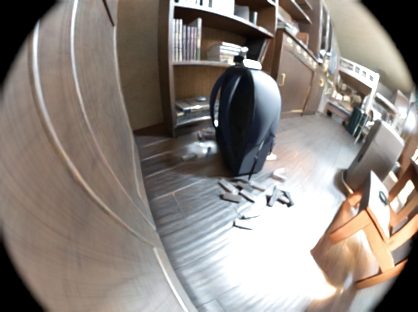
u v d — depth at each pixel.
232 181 0.512
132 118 0.767
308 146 0.786
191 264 0.275
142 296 0.062
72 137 0.056
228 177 0.528
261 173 0.552
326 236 0.295
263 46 0.612
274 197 0.422
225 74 0.400
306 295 0.155
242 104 0.377
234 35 0.673
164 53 0.459
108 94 0.190
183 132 0.763
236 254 0.300
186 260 0.283
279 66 0.678
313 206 0.408
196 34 0.421
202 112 0.743
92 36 0.064
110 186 0.115
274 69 0.723
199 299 0.198
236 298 0.199
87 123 0.087
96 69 0.111
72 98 0.053
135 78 0.609
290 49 0.600
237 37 0.694
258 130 0.366
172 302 0.103
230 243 0.327
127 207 0.148
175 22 0.335
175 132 0.711
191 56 0.498
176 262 0.276
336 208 0.381
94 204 0.076
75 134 0.060
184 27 0.370
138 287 0.068
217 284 0.233
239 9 0.427
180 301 0.120
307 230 0.333
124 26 0.329
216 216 0.396
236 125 0.449
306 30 0.663
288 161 0.630
